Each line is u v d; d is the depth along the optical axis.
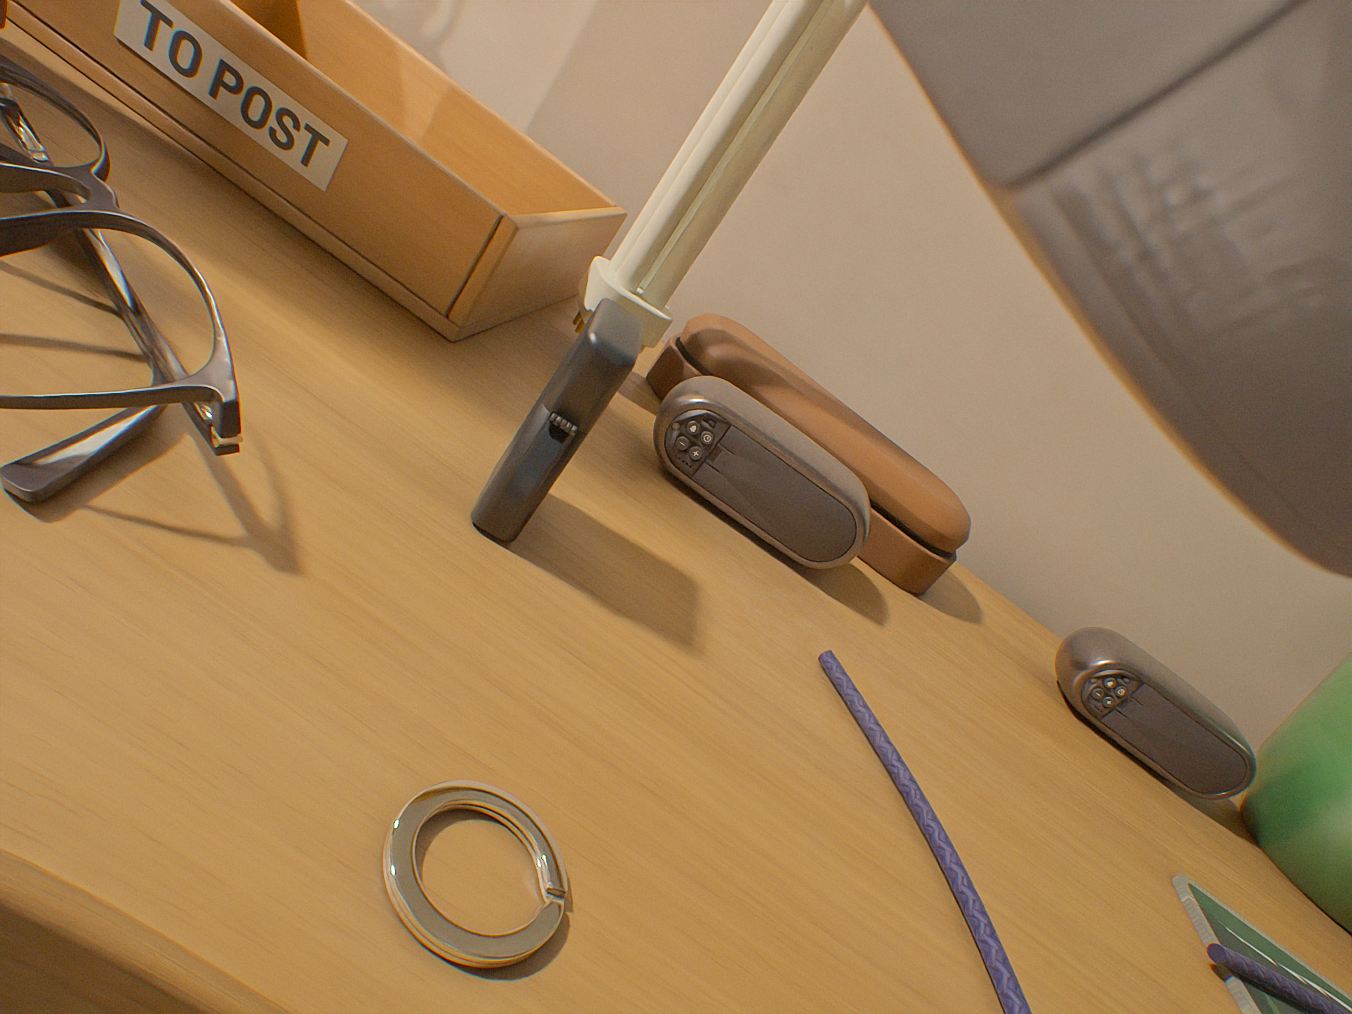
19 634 0.122
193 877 0.110
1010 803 0.268
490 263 0.270
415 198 0.267
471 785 0.143
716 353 0.356
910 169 0.411
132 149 0.254
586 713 0.179
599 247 0.388
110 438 0.152
